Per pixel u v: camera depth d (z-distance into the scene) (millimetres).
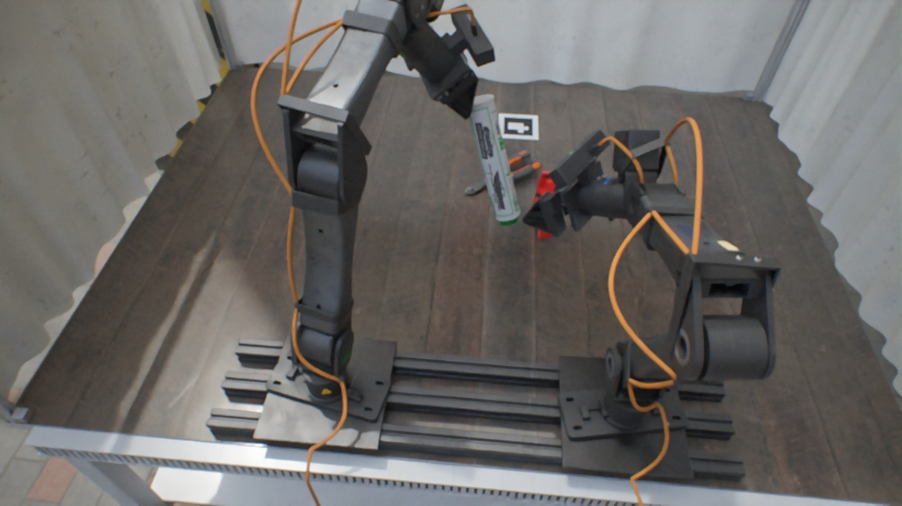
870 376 1001
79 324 1049
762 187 1323
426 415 942
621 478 879
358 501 1339
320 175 700
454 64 886
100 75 1130
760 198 1298
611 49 1514
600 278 1138
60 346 1018
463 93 942
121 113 1198
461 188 1306
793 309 1095
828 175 1226
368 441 874
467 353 1020
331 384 873
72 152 1058
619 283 1130
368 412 894
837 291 1125
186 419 931
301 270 1141
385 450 902
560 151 1399
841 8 1247
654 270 1154
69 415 933
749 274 578
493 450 874
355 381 929
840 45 1226
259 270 1139
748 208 1276
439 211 1256
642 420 885
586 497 862
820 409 959
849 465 897
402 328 1053
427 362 979
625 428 876
